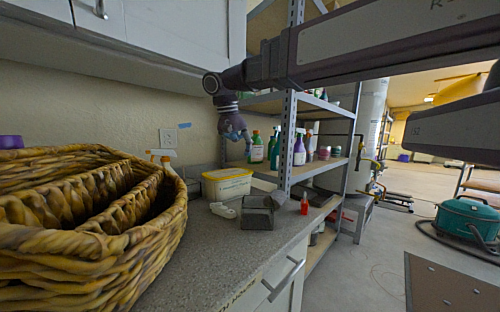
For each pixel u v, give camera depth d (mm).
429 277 974
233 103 388
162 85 581
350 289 895
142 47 331
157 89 627
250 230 362
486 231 1211
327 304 813
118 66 422
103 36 294
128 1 310
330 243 1185
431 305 811
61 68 441
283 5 570
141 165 443
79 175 261
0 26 255
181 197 335
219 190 490
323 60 208
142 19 329
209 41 436
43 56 373
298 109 907
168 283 230
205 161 828
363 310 788
